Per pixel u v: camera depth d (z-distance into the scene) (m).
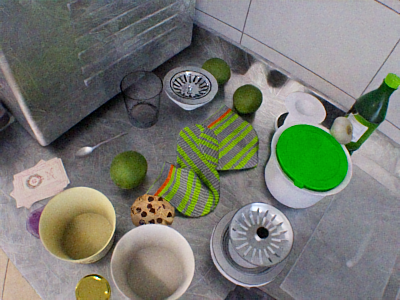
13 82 0.374
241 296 0.429
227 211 0.512
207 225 0.493
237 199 0.527
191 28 0.674
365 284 0.460
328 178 0.453
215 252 0.403
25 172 0.499
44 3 0.340
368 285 0.460
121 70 0.562
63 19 0.381
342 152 0.486
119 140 0.567
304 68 0.611
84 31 0.427
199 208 0.503
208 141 0.580
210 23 0.694
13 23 0.320
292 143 0.484
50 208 0.407
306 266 0.471
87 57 0.467
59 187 0.492
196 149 0.572
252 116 0.644
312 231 0.508
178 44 0.672
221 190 0.534
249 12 0.606
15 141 0.535
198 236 0.480
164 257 0.450
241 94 0.603
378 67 0.500
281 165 0.468
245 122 0.626
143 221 0.466
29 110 0.428
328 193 0.441
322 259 0.480
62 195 0.417
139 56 0.582
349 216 0.533
